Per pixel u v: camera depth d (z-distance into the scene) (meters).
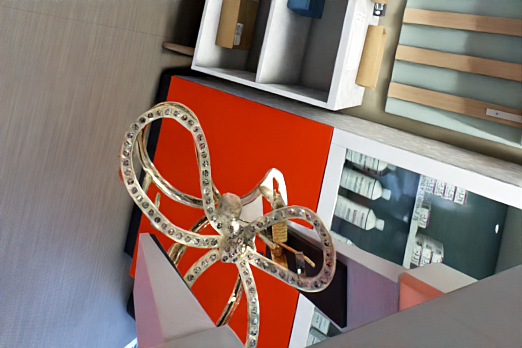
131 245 1.625
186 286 0.063
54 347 1.401
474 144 1.230
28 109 1.145
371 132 1.164
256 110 1.279
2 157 1.101
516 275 0.054
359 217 1.085
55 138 1.246
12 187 1.145
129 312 1.719
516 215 1.029
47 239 1.289
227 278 1.254
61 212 1.320
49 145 1.231
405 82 1.361
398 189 1.333
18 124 1.126
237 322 1.209
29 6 1.092
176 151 1.470
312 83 1.581
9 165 1.124
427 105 1.309
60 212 1.317
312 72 1.588
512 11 1.203
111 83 1.416
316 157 1.131
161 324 0.052
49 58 1.176
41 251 1.276
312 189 1.124
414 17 1.353
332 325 1.400
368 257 0.080
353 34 1.125
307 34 1.604
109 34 1.367
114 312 1.667
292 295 1.115
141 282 0.074
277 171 0.112
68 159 1.306
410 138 1.213
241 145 1.295
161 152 1.517
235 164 1.299
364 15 1.215
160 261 0.073
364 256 0.081
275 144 1.218
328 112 1.425
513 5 1.204
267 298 1.160
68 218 1.352
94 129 1.384
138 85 1.546
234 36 1.468
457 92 1.261
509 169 1.034
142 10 1.490
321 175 1.114
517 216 1.018
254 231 0.086
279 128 1.218
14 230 1.176
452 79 1.275
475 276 1.170
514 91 1.171
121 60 1.440
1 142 1.091
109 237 1.555
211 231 1.319
